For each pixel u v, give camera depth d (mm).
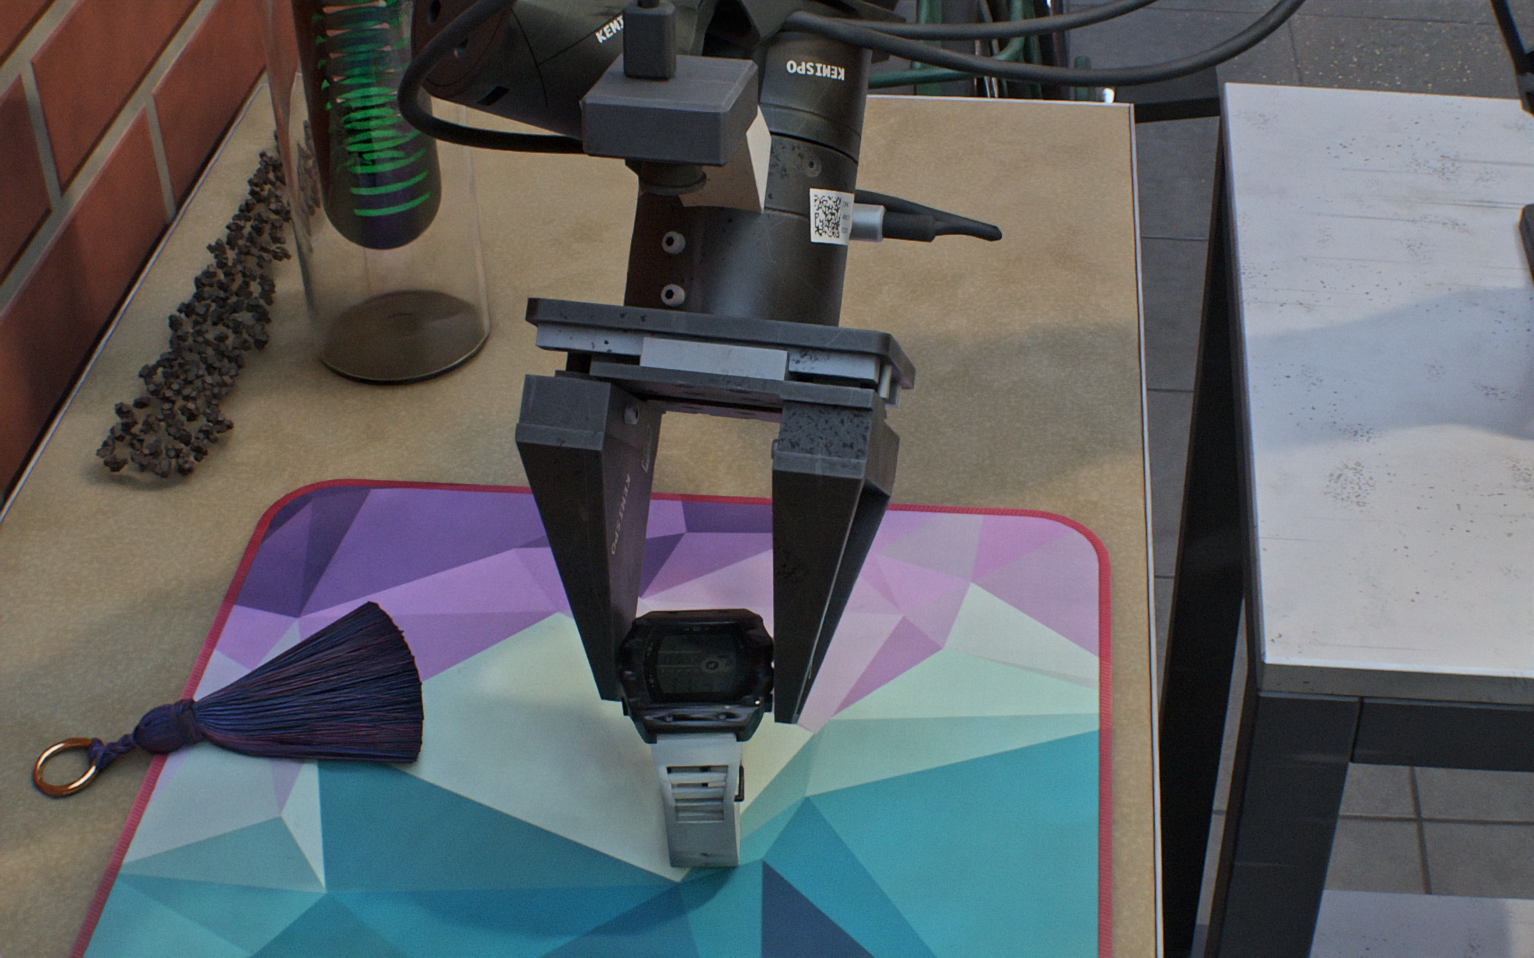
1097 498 821
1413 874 1780
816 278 629
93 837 699
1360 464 860
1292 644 780
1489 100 1091
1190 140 2733
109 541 818
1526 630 781
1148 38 2954
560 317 619
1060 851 681
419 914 668
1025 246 959
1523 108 860
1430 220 1002
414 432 866
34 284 890
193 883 679
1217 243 1125
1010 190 997
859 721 729
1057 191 995
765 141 611
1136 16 3007
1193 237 2555
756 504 820
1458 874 1778
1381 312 943
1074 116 1049
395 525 816
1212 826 1833
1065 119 1047
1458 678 769
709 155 535
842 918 662
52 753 727
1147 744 720
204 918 668
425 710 739
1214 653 1291
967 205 987
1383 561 814
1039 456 842
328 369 902
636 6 537
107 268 965
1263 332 933
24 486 846
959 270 946
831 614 663
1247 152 1053
